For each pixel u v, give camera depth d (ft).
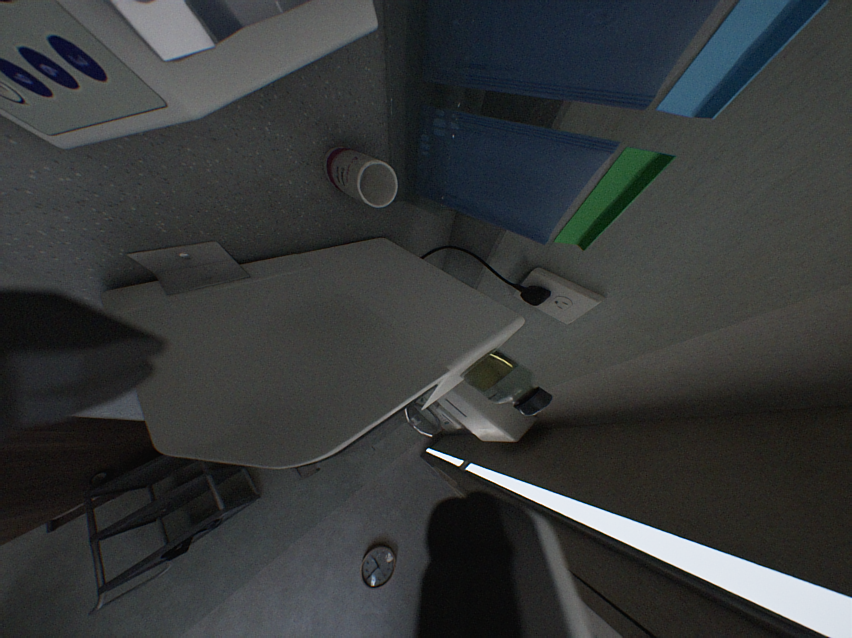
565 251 0.984
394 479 6.148
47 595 4.176
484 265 1.287
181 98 0.294
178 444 0.352
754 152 0.539
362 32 0.344
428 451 5.839
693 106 0.419
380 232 0.977
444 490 6.122
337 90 0.546
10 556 4.428
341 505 5.621
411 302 0.672
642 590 0.644
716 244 0.673
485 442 3.140
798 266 0.600
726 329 0.783
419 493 6.002
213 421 0.381
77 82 0.280
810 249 0.571
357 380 0.470
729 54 0.362
